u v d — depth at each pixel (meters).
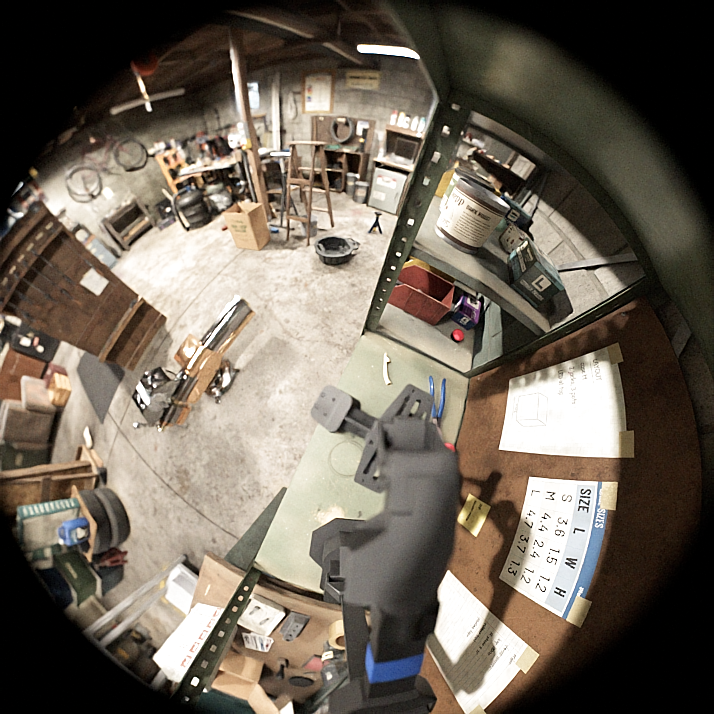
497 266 0.333
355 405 0.190
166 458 0.916
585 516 0.091
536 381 0.301
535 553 0.122
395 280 0.373
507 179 0.464
